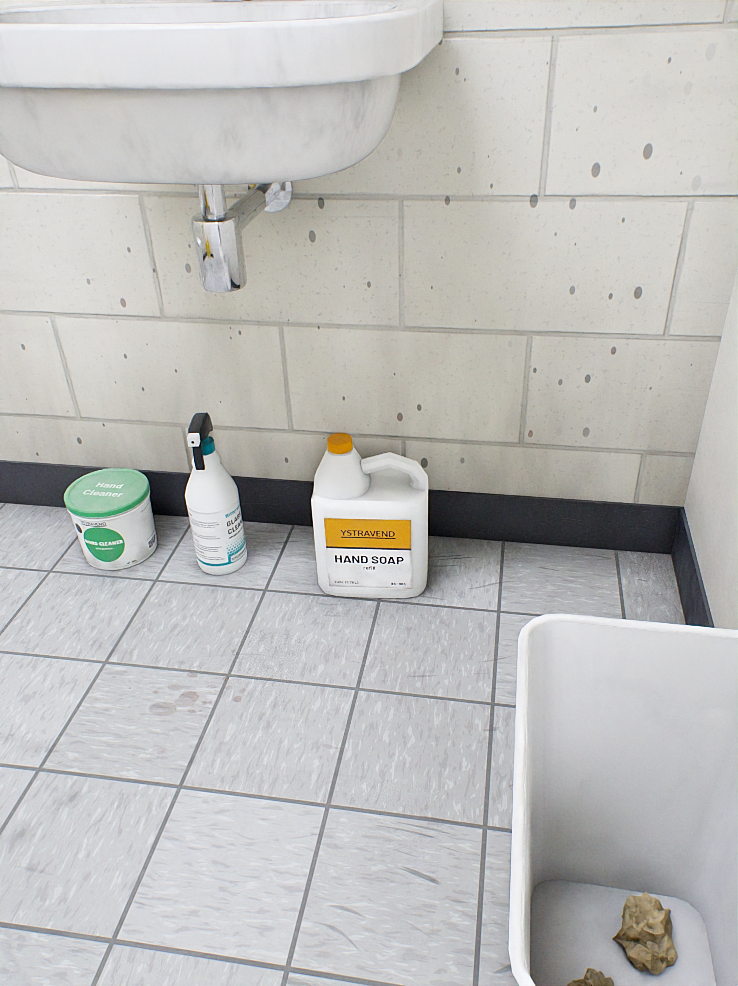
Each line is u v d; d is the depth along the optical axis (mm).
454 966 887
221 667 1263
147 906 953
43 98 804
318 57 741
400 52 790
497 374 1333
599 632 781
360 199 1216
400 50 789
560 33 1060
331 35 735
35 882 983
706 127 1091
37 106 811
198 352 1405
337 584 1371
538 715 834
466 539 1516
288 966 892
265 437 1478
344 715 1176
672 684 796
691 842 894
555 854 941
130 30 735
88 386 1483
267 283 1314
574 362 1299
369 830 1023
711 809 864
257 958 900
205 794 1074
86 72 761
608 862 932
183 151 813
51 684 1246
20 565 1494
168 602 1394
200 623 1348
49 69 766
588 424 1354
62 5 1013
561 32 1060
